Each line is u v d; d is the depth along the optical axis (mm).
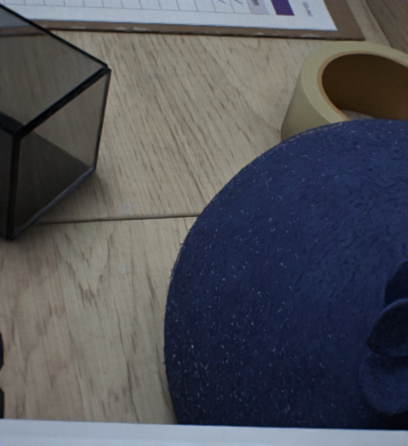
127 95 601
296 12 697
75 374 454
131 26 647
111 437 82
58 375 452
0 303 474
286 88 639
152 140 577
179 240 526
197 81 625
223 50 654
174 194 550
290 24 685
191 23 661
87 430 84
